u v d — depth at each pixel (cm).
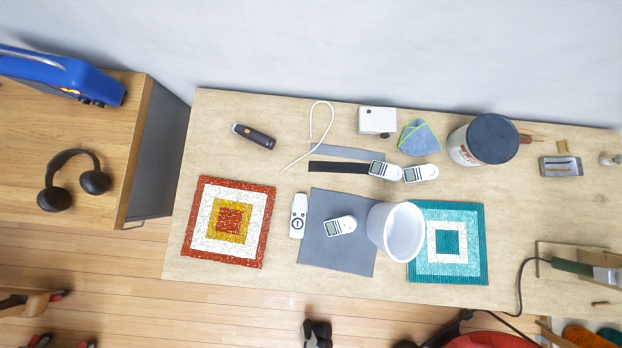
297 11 42.2
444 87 63.4
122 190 67.0
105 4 45.1
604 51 44.6
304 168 72.8
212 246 67.7
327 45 50.8
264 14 43.7
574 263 62.6
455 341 136.0
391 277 68.9
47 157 67.4
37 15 50.3
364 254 69.4
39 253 148.0
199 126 73.9
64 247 148.8
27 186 66.2
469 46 46.9
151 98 75.0
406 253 54.8
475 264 68.8
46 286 145.4
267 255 68.9
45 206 59.0
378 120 70.7
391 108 71.4
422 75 58.7
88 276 146.8
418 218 54.6
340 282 68.4
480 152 63.1
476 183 73.4
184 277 67.5
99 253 148.8
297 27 46.3
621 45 42.8
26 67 54.9
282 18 44.3
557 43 43.8
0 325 141.8
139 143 71.7
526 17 38.8
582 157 75.4
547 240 71.5
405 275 69.1
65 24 52.4
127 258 148.8
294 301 147.6
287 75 65.2
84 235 150.1
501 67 52.5
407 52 50.5
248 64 61.5
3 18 52.4
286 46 52.5
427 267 68.3
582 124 78.4
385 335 146.1
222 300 146.7
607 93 58.7
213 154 72.7
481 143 63.4
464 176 73.6
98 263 148.0
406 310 148.4
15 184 66.2
